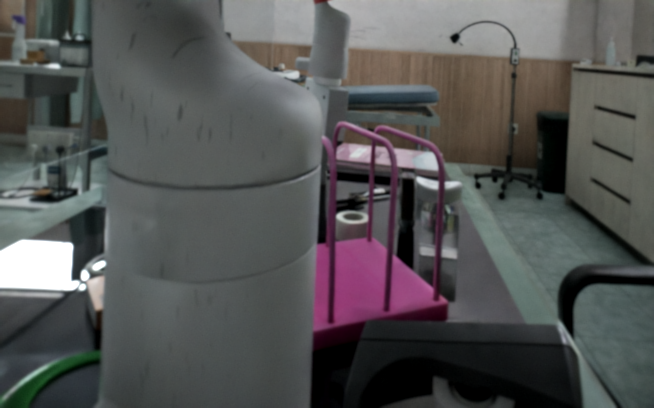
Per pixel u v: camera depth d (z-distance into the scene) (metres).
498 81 4.565
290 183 0.196
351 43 4.612
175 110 0.177
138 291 0.182
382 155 1.126
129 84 0.178
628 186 2.921
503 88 4.566
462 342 0.343
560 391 0.305
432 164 1.067
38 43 2.879
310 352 0.222
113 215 0.191
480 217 0.836
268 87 0.200
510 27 4.555
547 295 2.360
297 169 0.198
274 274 0.192
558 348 0.331
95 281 0.486
